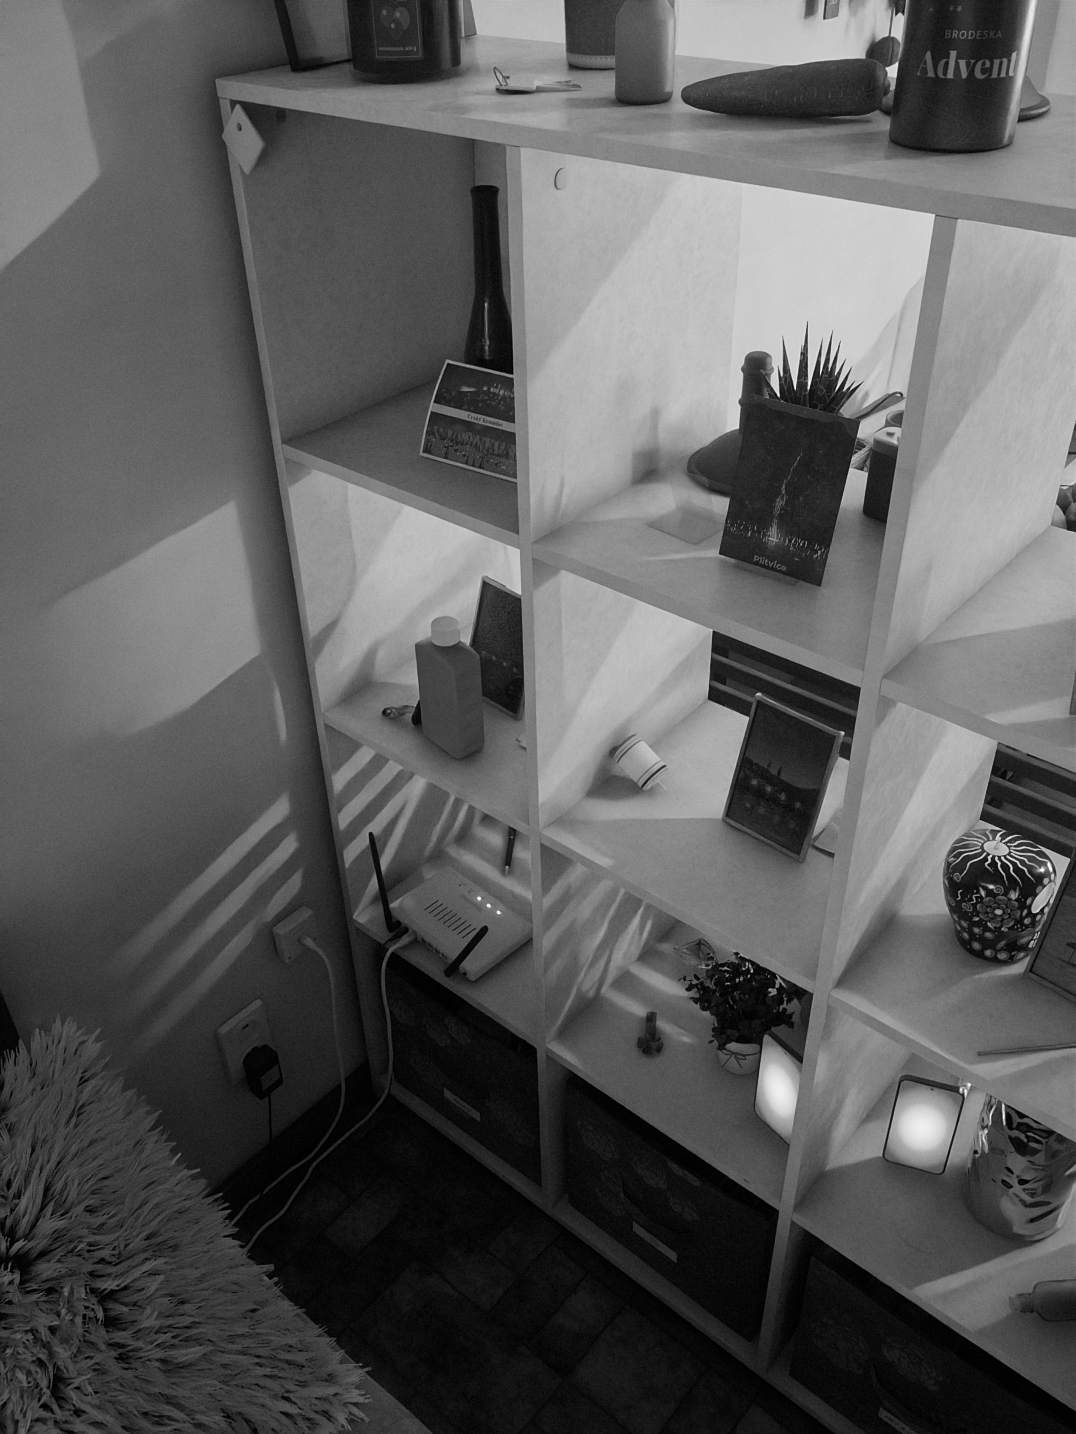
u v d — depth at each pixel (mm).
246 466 1425
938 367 863
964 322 868
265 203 1273
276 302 1329
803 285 2224
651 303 1210
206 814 1582
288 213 1299
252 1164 1919
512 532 1220
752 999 1506
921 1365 1441
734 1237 1588
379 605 1630
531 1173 1883
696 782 1485
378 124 1344
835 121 968
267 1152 1936
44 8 1076
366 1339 1756
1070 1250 1391
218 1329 1091
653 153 921
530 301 1076
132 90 1161
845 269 2318
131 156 1184
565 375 1150
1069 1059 1151
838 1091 1393
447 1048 1866
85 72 1122
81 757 1400
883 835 1167
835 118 976
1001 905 1197
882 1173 1475
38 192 1130
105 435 1273
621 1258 1791
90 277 1198
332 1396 1155
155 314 1266
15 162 1105
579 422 1193
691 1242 1664
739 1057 1566
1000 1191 1373
